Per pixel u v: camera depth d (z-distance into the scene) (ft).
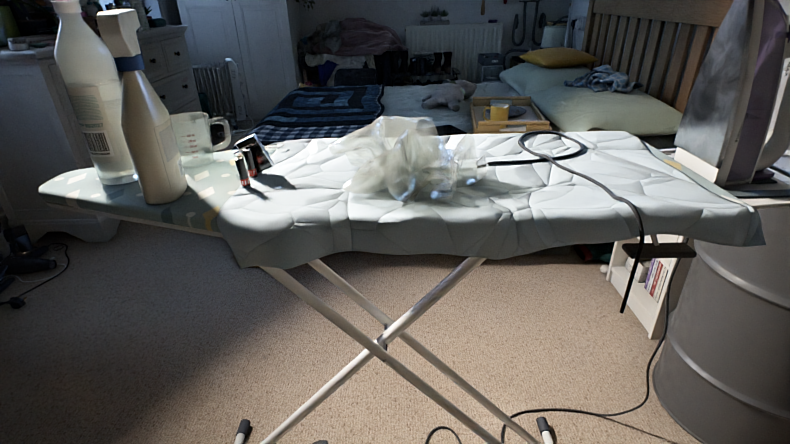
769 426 3.683
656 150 2.689
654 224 1.929
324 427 4.390
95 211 2.348
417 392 4.732
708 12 5.805
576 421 4.365
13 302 6.166
